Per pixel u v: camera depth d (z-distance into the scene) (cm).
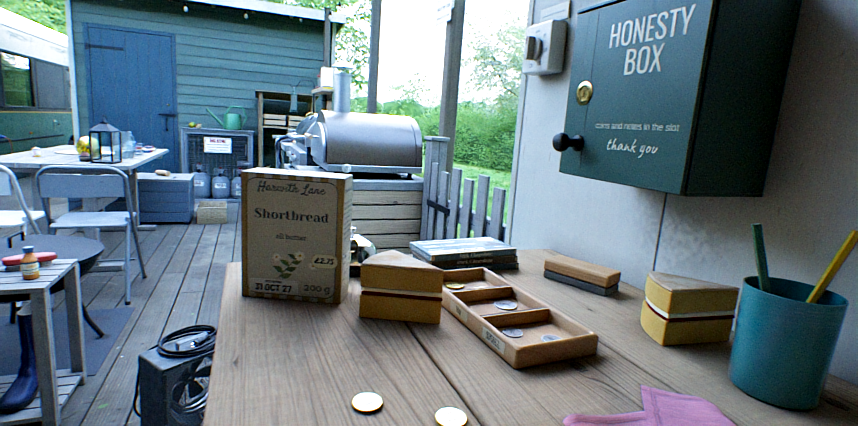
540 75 89.2
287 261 52.3
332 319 48.9
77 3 509.8
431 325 49.1
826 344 36.2
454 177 189.4
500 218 155.4
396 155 222.0
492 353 43.8
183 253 353.6
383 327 47.8
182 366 147.8
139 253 281.1
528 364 41.3
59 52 770.6
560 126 83.5
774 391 37.7
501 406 35.4
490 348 44.8
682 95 45.8
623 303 59.6
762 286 38.2
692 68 44.7
